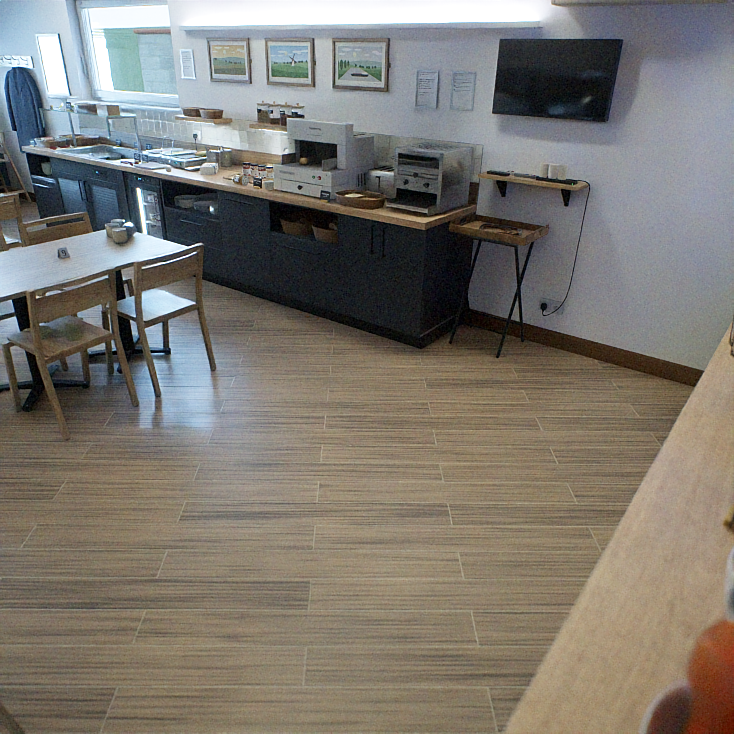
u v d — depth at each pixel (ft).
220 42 16.912
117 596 7.508
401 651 6.886
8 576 7.761
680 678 3.303
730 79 10.416
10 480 9.481
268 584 7.719
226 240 16.452
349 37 14.497
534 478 9.756
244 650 6.862
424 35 13.374
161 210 17.749
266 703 6.308
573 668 3.345
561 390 12.358
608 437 10.849
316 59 15.274
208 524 8.682
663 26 10.714
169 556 8.116
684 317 12.245
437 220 12.815
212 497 9.204
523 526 8.758
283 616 7.285
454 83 13.342
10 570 7.851
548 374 12.966
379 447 10.450
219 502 9.104
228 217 16.069
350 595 7.585
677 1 10.023
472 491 9.438
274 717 6.177
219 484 9.483
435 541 8.453
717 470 4.985
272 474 9.730
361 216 13.337
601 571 3.982
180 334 14.463
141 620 7.202
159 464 9.913
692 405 5.917
